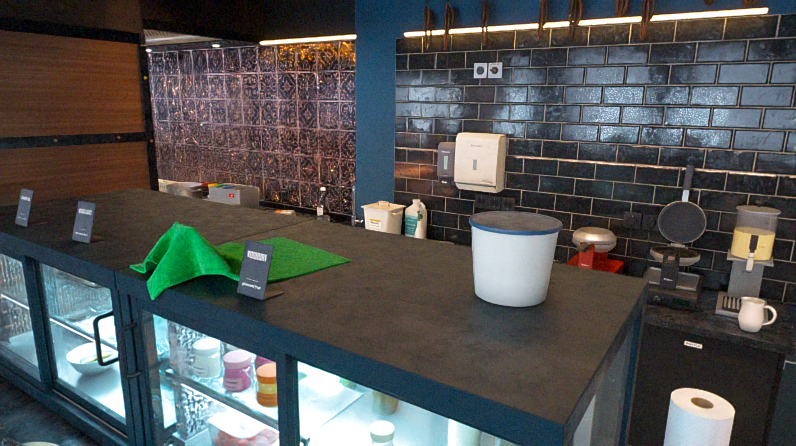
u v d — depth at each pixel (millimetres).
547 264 960
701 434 1121
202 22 3605
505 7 2904
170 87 4851
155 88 4980
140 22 2248
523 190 3038
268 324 879
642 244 2729
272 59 4073
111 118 2197
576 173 2849
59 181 2062
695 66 2455
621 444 1172
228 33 3790
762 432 2109
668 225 2590
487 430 714
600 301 1000
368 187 3666
